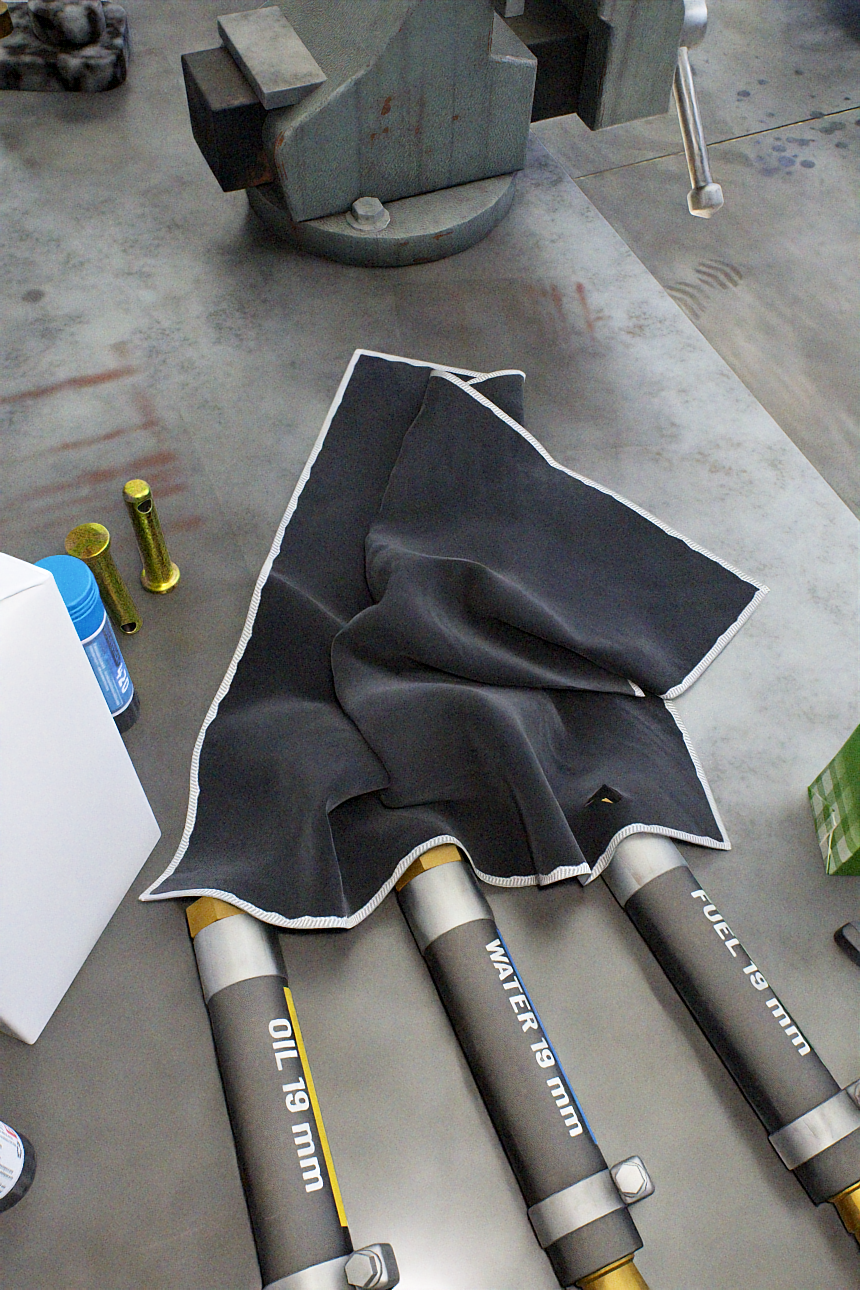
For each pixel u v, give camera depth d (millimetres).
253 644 483
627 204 2173
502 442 549
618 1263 340
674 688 477
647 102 660
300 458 556
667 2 612
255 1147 352
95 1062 390
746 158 2273
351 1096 387
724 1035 382
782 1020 380
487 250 653
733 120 2350
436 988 408
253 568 515
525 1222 367
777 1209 372
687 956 393
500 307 625
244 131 592
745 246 2111
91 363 589
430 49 575
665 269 2064
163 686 477
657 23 620
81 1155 373
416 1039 398
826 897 434
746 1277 360
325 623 476
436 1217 367
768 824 451
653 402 587
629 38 620
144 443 558
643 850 411
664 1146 381
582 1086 391
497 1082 368
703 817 441
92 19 717
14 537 521
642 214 2156
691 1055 398
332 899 385
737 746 471
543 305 627
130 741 462
